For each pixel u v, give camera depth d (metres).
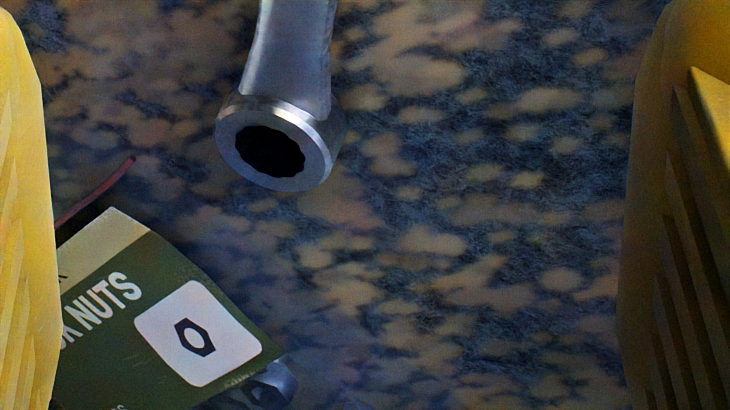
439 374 0.278
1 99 0.112
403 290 0.265
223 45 0.239
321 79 0.226
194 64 0.245
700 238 0.103
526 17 0.213
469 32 0.219
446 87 0.228
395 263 0.261
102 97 0.258
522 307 0.256
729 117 0.103
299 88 0.228
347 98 0.237
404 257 0.259
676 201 0.109
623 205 0.231
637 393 0.123
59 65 0.257
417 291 0.264
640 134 0.116
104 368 0.307
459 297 0.261
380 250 0.260
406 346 0.276
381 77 0.231
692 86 0.108
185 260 0.275
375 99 0.234
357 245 0.260
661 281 0.116
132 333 0.295
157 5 0.239
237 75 0.243
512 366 0.268
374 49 0.227
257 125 0.233
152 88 0.252
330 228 0.261
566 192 0.234
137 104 0.257
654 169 0.115
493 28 0.216
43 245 0.122
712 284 0.099
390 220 0.253
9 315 0.110
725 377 0.094
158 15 0.240
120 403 0.310
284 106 0.230
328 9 0.216
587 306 0.250
